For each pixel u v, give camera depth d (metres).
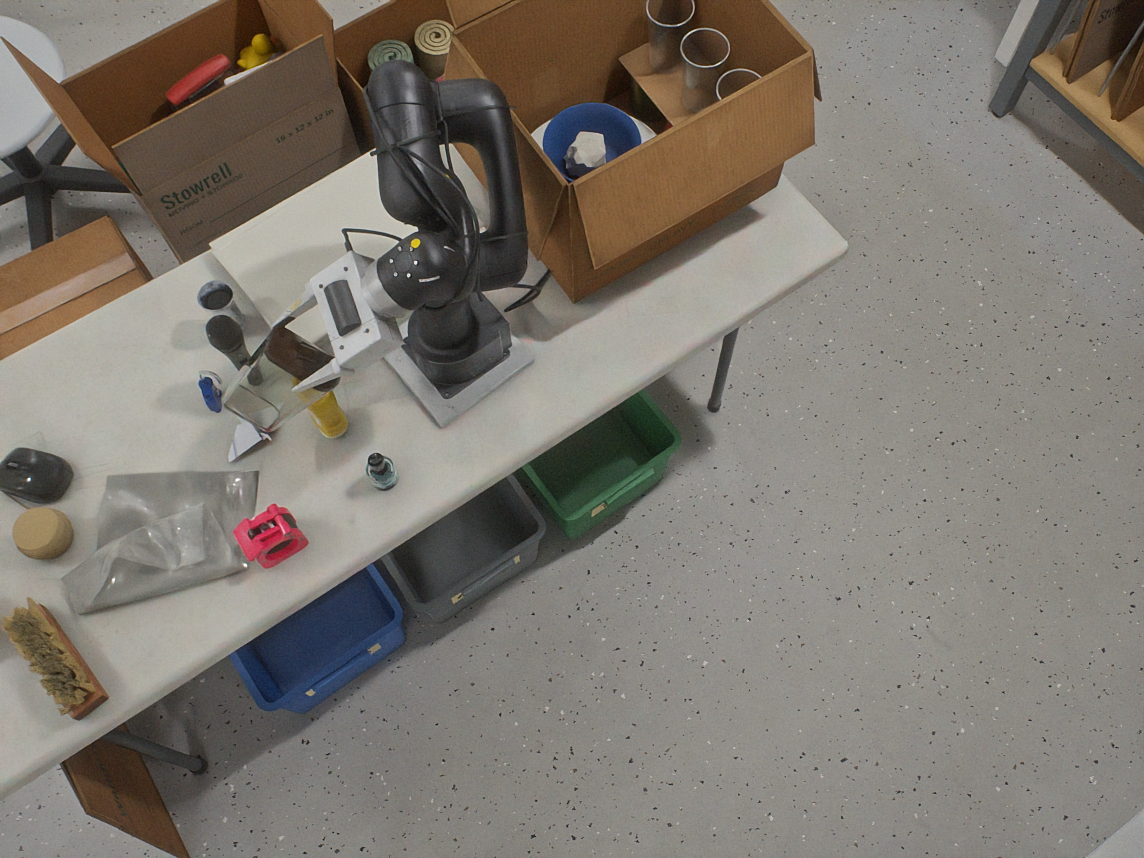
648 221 1.598
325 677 2.063
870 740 2.218
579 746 2.217
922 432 2.485
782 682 2.264
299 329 1.724
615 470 2.416
